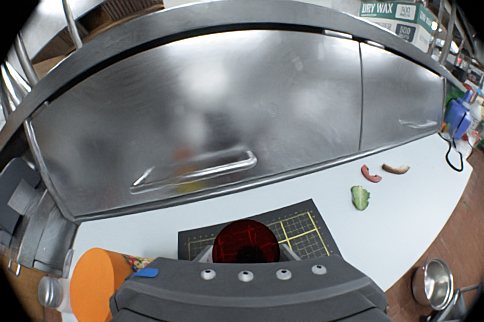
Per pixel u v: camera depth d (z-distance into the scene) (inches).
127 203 8.78
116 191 8.27
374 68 8.40
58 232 6.47
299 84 8.11
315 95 8.56
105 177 7.72
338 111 9.30
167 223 8.55
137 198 8.82
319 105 8.87
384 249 6.04
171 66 6.40
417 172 9.44
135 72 6.01
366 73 8.48
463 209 29.21
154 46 8.51
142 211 9.43
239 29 9.08
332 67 7.96
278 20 6.38
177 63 6.41
